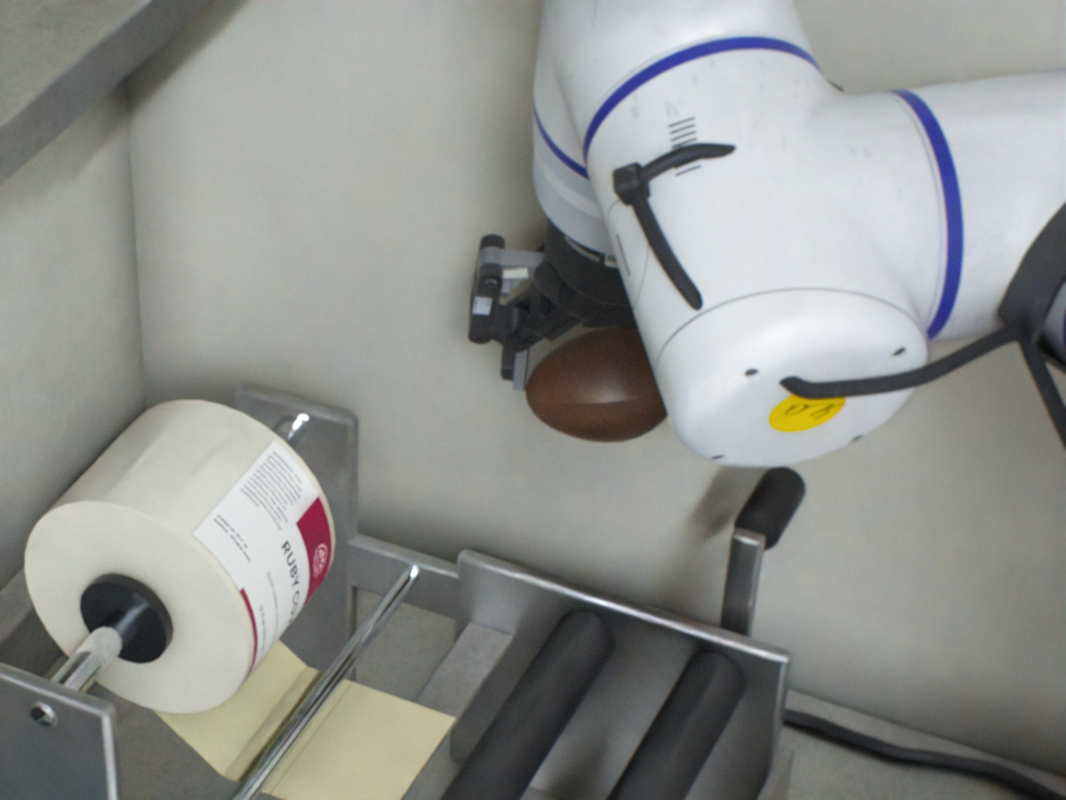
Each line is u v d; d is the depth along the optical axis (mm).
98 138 1421
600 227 1079
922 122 929
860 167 918
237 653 1145
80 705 1093
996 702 1381
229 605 1128
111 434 1548
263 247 1453
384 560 1293
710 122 929
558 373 1243
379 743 1217
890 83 1193
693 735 1175
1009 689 1371
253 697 1236
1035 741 1384
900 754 1364
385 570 1297
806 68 953
